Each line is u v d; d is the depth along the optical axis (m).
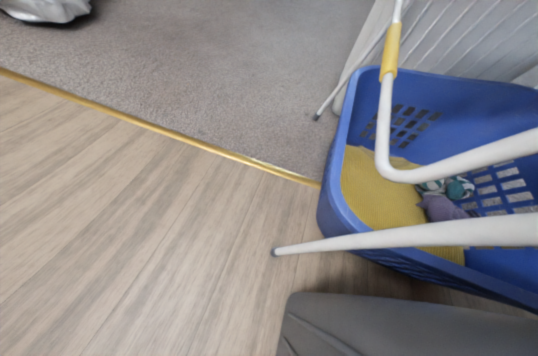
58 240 0.478
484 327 0.101
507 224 0.129
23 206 0.511
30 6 0.802
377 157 0.196
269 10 1.236
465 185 0.481
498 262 0.451
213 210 0.544
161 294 0.438
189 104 0.756
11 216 0.499
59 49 0.810
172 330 0.412
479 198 0.522
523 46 0.543
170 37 0.966
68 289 0.436
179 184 0.575
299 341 0.292
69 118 0.656
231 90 0.830
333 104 0.826
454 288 0.414
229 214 0.542
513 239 0.128
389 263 0.444
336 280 0.487
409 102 0.591
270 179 0.618
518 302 0.272
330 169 0.354
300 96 0.859
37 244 0.473
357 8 1.352
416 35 0.557
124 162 0.595
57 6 0.825
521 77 1.025
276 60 0.984
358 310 0.178
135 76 0.797
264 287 0.461
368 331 0.155
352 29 1.213
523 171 0.485
